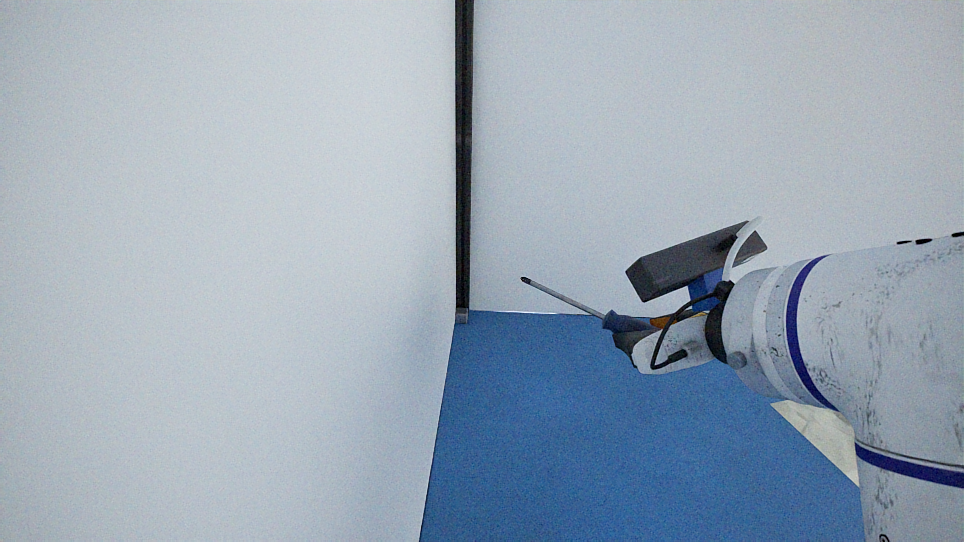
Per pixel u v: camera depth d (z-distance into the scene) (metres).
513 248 0.695
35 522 0.060
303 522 0.149
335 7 0.157
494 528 0.434
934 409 0.213
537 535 0.430
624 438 0.532
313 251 0.147
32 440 0.059
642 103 0.591
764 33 0.549
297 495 0.143
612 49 0.562
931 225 0.660
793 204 0.650
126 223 0.072
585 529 0.436
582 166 0.632
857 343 0.243
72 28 0.062
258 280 0.114
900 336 0.225
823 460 0.515
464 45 0.550
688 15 0.543
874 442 0.238
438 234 0.466
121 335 0.072
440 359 0.535
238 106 0.102
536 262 0.706
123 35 0.070
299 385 0.141
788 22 0.543
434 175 0.418
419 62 0.318
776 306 0.290
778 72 0.569
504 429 0.538
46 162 0.059
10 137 0.055
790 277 0.294
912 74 0.566
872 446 0.243
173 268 0.083
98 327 0.068
